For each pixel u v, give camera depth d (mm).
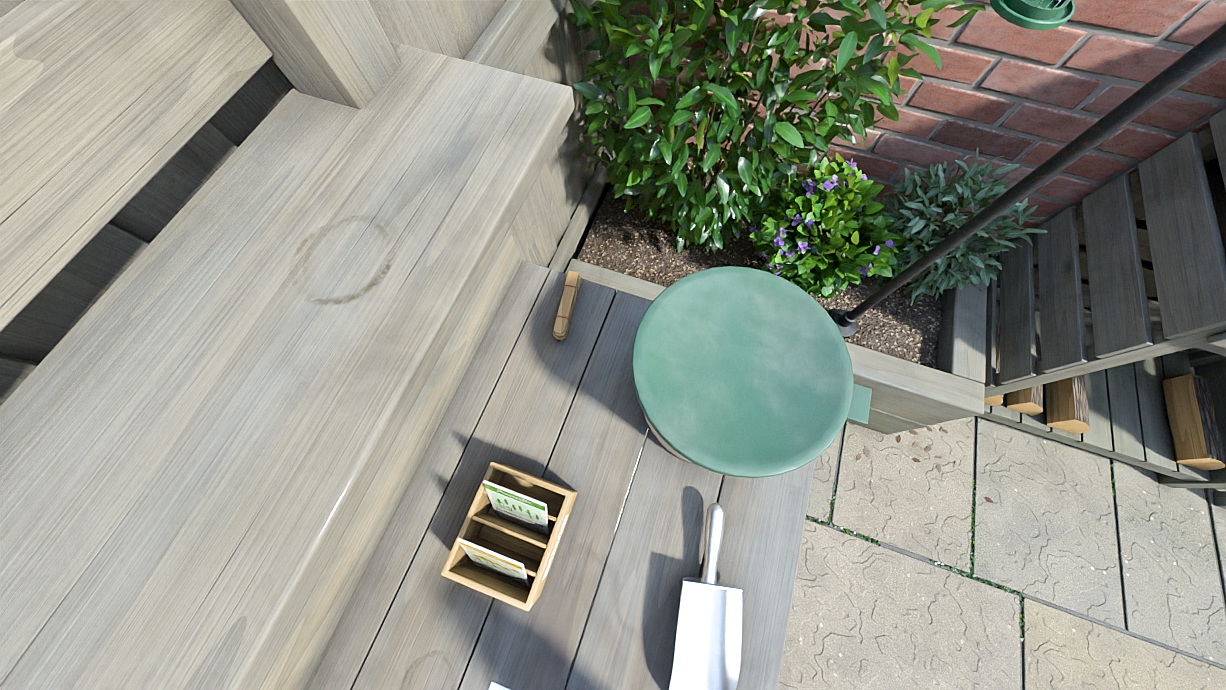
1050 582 1215
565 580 467
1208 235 745
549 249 1057
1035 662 1143
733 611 443
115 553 193
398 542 481
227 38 250
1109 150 936
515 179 277
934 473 1328
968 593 1204
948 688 1121
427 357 236
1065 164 564
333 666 437
